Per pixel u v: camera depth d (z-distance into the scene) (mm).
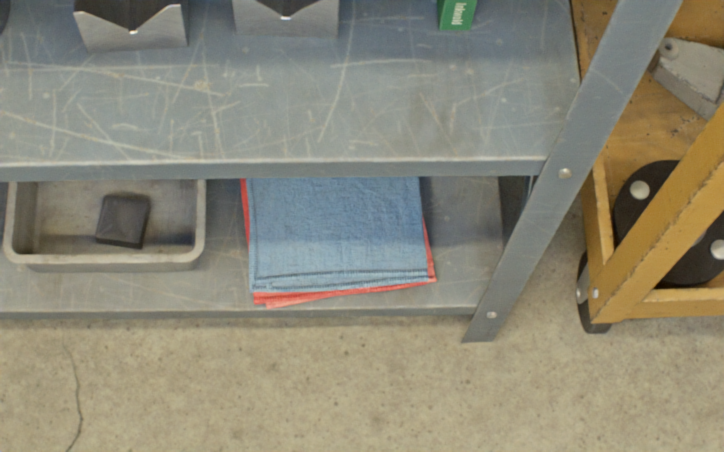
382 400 1267
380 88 830
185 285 1164
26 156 800
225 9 852
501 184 1373
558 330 1305
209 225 1190
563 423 1263
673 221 831
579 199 1370
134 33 812
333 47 842
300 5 810
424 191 1214
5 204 1191
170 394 1260
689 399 1278
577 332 1305
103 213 1166
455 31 851
